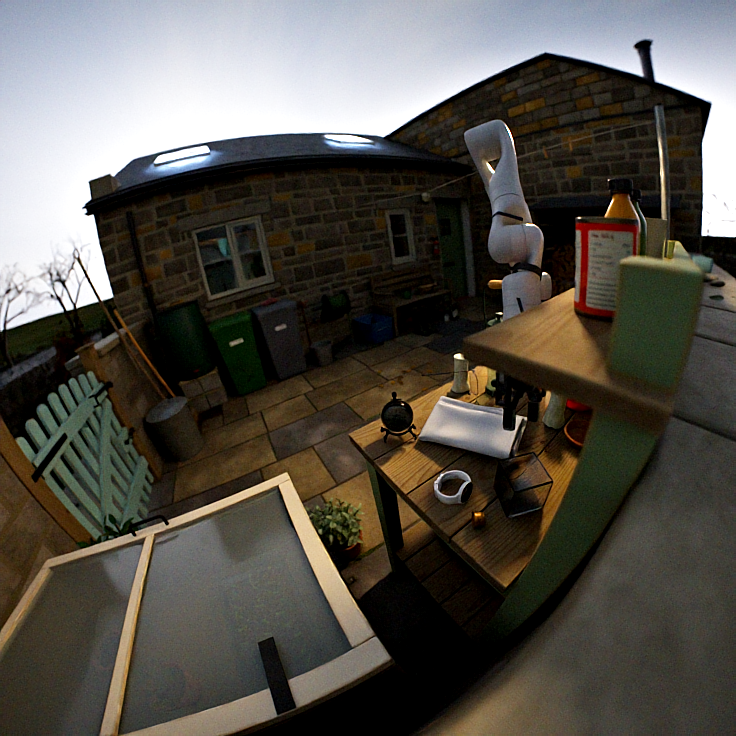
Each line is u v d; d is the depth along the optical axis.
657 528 0.097
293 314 2.942
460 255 5.193
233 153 3.139
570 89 2.168
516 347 0.211
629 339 0.128
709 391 0.173
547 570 0.234
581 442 0.494
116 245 2.209
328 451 1.904
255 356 2.868
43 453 0.639
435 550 0.858
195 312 2.504
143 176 2.420
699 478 0.106
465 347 0.246
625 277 0.119
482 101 3.387
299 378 3.134
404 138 5.331
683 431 0.148
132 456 1.504
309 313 3.715
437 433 0.602
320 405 2.510
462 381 0.783
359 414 2.282
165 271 2.612
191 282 2.816
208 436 2.263
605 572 0.093
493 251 0.429
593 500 0.173
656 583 0.071
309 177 3.146
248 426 2.346
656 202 1.726
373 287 3.963
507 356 0.205
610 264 0.202
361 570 1.056
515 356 0.199
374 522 1.305
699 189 1.457
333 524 0.960
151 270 2.517
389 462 0.593
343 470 1.708
